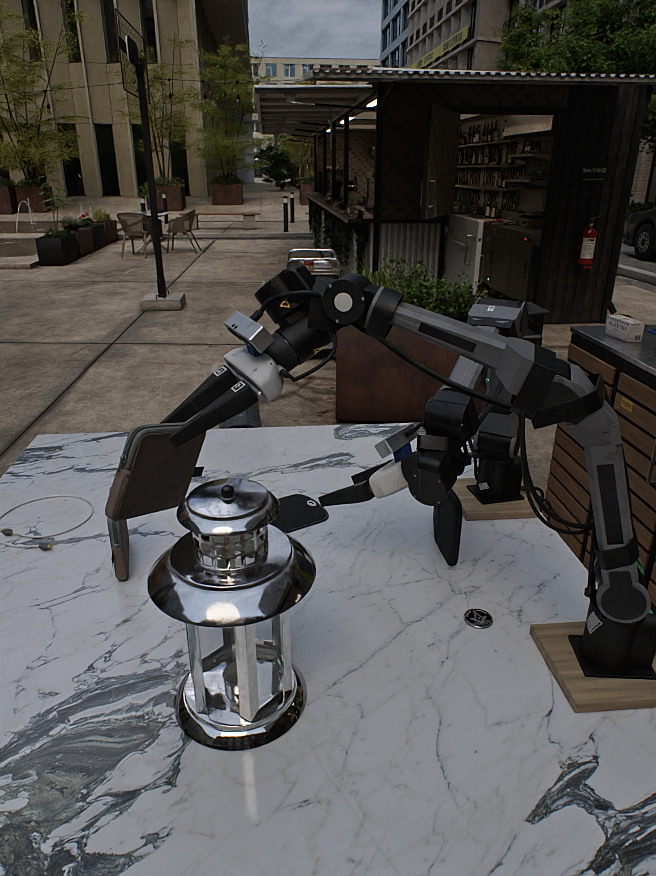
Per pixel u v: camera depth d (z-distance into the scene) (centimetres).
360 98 626.5
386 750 74.5
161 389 473.4
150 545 115.0
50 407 437.0
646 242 1137.7
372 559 111.1
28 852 63.3
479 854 63.2
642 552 210.3
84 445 156.6
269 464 146.8
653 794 69.4
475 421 90.6
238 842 64.3
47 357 553.0
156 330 646.8
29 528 120.3
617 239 647.0
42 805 68.0
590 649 84.2
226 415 77.3
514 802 68.4
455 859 62.8
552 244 643.2
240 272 1013.4
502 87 582.1
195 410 81.8
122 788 69.9
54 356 556.0
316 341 81.0
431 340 76.1
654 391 201.1
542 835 65.0
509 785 70.3
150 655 89.0
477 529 120.4
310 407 438.4
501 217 917.4
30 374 507.1
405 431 99.3
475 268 537.7
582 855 63.2
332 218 902.4
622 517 75.8
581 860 62.7
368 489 97.2
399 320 76.3
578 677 83.0
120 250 1284.0
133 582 104.7
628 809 67.7
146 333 634.9
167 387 477.8
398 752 74.3
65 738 76.0
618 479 74.2
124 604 99.4
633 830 65.6
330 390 472.3
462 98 582.5
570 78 460.3
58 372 512.3
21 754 73.9
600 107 597.8
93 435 162.5
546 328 659.5
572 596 101.6
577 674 83.5
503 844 64.2
